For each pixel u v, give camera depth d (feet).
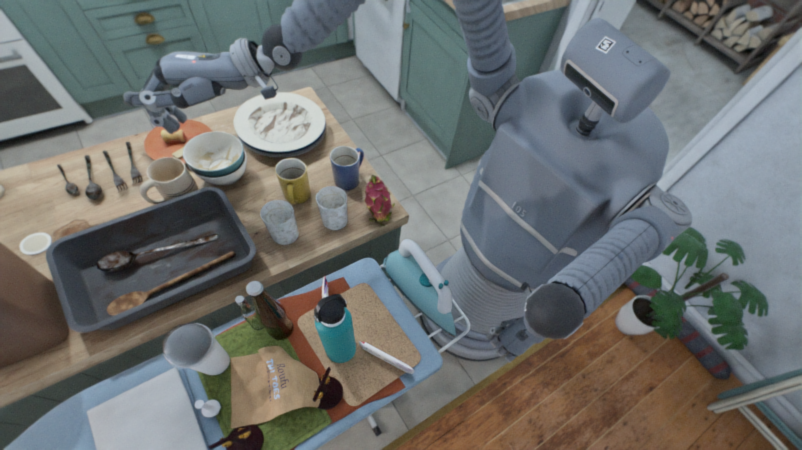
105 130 7.216
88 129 7.177
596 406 5.844
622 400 5.943
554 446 5.483
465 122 6.904
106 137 7.139
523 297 4.724
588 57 2.381
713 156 5.190
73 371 2.511
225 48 7.411
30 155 6.736
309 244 3.108
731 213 5.328
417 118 8.223
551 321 2.081
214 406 2.461
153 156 3.258
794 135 4.396
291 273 3.057
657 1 12.081
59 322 2.472
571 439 5.560
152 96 2.325
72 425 2.381
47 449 2.306
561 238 3.290
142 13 6.266
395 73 7.666
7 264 2.220
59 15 5.764
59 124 6.808
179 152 3.330
